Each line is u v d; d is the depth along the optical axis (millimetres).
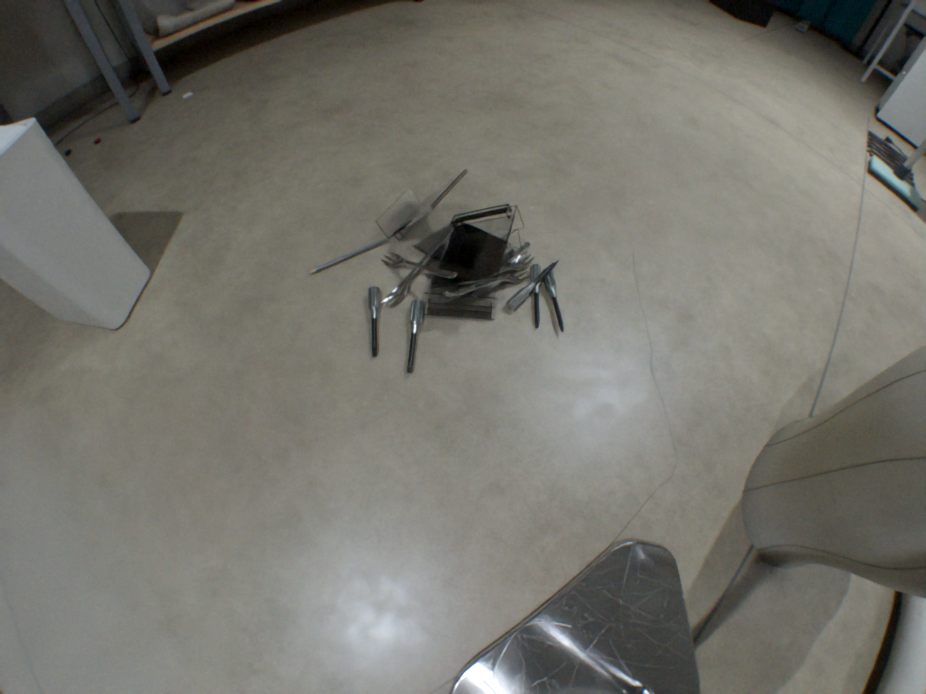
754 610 375
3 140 307
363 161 786
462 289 554
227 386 523
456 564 420
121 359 536
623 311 606
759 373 553
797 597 376
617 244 681
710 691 327
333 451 484
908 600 320
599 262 656
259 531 426
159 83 985
